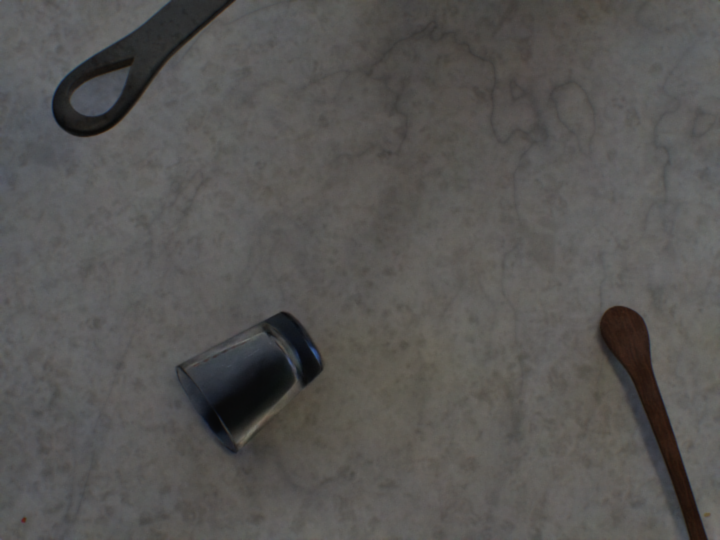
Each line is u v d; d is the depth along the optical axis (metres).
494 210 0.848
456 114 0.863
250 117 0.867
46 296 0.846
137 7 0.886
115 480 0.820
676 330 0.828
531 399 0.822
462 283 0.839
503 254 0.842
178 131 0.867
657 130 0.856
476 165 0.855
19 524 0.816
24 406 0.832
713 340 0.826
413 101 0.866
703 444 0.813
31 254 0.852
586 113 0.860
